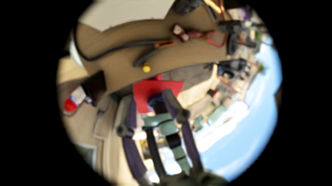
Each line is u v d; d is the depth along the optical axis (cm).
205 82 207.4
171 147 15.8
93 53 7.4
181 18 12.0
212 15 10.9
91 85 7.1
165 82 35.1
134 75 19.1
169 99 5.7
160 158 12.9
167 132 21.7
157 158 12.4
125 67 16.0
